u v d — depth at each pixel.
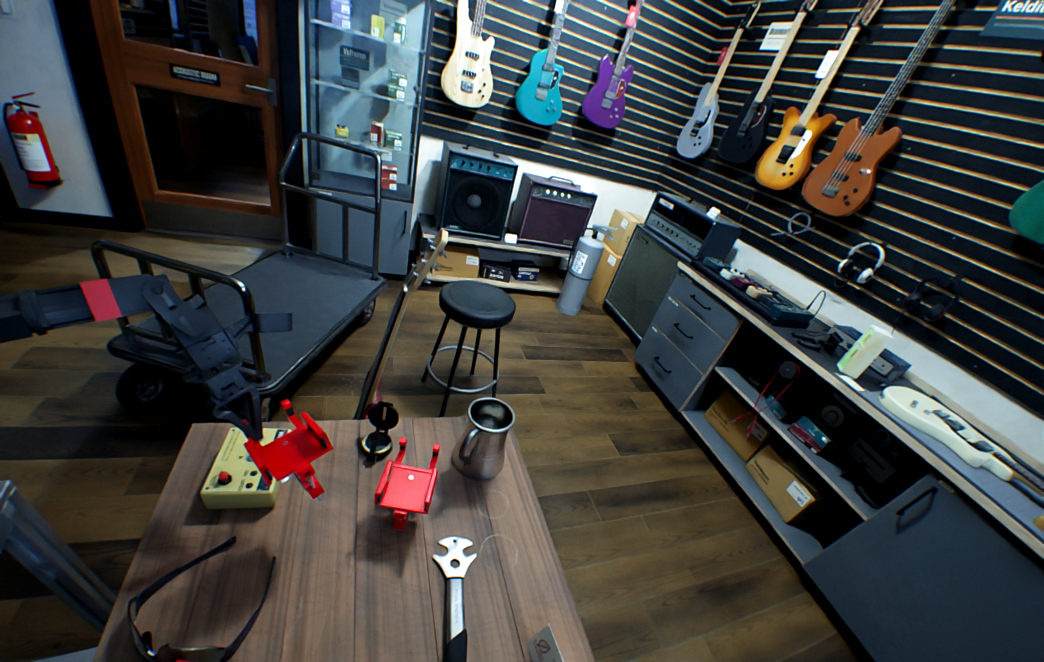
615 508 1.661
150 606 0.433
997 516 1.015
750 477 1.916
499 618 0.532
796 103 2.168
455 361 1.674
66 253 2.061
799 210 2.158
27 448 1.189
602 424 2.096
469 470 0.703
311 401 1.701
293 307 1.748
